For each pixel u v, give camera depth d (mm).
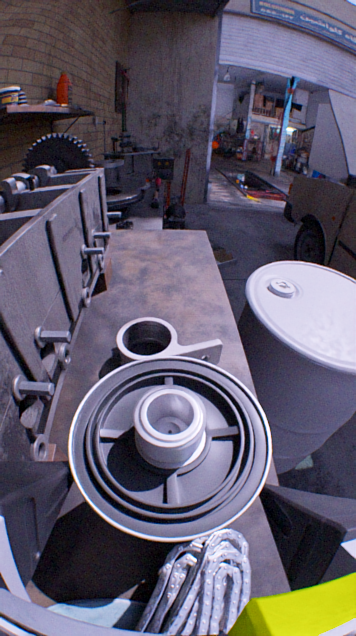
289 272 750
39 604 83
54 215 176
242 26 1869
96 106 1548
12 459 117
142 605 100
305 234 2057
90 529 146
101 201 322
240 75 7482
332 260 1654
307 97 7820
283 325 561
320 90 6878
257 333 617
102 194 317
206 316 335
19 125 678
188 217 3164
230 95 10051
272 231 3023
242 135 11546
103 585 114
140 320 270
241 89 9754
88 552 132
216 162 8054
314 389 539
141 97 2565
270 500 83
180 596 105
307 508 60
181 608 90
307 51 2066
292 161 9455
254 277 706
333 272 788
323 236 1767
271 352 581
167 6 1408
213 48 2107
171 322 322
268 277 720
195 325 321
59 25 507
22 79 555
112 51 1527
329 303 642
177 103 2662
